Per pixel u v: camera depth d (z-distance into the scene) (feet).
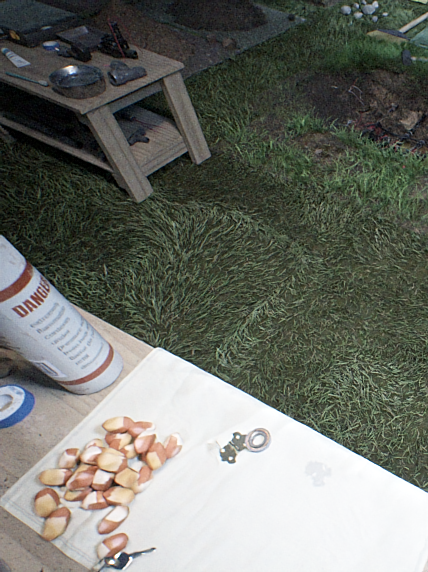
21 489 1.548
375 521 1.588
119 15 8.191
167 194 6.096
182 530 1.515
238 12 9.750
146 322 4.784
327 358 4.746
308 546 1.519
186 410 1.779
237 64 8.758
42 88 5.011
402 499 1.635
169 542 1.489
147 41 8.317
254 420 1.774
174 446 1.637
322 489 1.638
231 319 4.946
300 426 1.780
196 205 6.037
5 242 1.297
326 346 4.839
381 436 4.262
